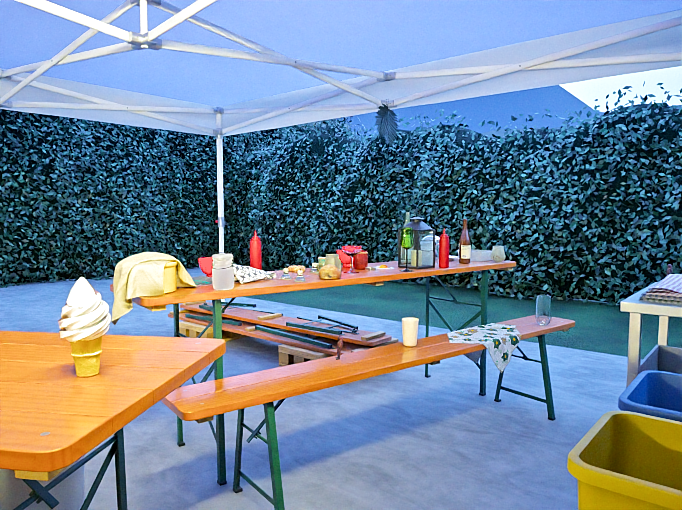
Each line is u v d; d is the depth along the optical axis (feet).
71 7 10.617
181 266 6.538
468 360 12.406
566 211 20.020
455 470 7.087
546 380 8.820
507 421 8.750
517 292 21.987
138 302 6.115
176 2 11.354
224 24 12.024
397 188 25.554
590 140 19.998
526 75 10.460
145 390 2.849
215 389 5.804
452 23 10.230
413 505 6.235
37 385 2.924
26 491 3.762
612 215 19.779
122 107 14.206
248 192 33.321
